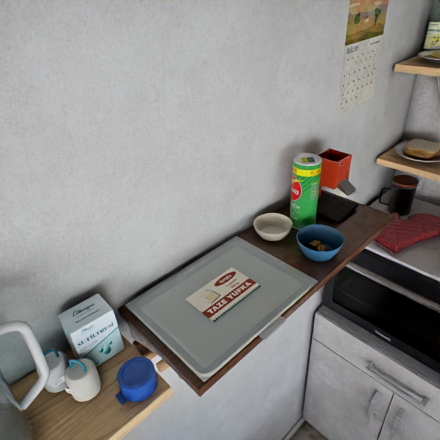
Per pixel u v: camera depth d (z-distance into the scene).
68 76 0.501
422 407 1.207
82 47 0.501
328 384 1.602
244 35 0.697
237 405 1.295
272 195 0.965
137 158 0.628
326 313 1.460
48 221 0.557
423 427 1.296
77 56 0.500
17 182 0.505
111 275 0.681
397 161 1.308
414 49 1.256
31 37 0.454
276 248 0.862
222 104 0.722
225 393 1.193
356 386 1.470
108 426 0.547
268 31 0.738
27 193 0.519
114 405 0.574
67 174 0.551
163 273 0.778
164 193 0.699
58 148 0.527
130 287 0.726
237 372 1.200
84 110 0.534
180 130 0.672
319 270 0.792
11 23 0.435
